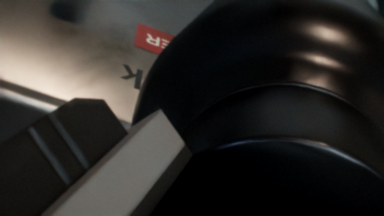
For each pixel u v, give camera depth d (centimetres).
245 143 7.7
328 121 8.5
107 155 5.8
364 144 8.2
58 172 5.3
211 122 9.1
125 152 5.6
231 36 11.3
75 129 5.8
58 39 28.1
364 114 10.0
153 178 5.8
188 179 8.1
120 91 27.0
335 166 7.6
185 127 10.7
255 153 7.8
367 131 9.0
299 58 10.8
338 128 8.3
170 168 6.2
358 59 10.8
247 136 7.8
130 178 5.4
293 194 7.9
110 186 5.1
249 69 10.8
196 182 8.1
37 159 5.1
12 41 26.5
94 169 5.4
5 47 26.0
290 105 8.9
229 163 7.9
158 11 34.2
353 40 10.9
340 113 9.1
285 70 10.6
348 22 11.1
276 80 10.5
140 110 12.4
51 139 5.4
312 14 11.1
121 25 31.4
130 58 29.4
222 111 9.4
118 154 5.5
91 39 29.2
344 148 7.6
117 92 26.9
